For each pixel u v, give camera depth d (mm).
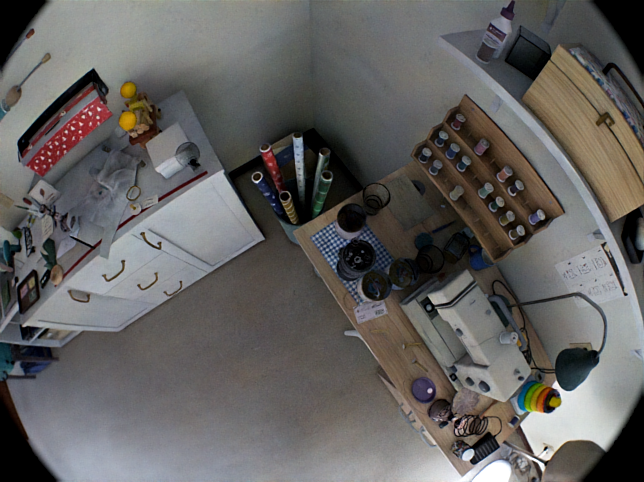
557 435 813
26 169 701
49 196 804
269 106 1490
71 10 382
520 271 817
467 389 758
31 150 596
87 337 1480
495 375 533
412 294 857
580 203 477
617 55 183
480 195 723
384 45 813
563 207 538
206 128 1348
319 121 1760
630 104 190
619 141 204
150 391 1391
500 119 600
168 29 745
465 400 749
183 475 1190
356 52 972
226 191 1014
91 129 768
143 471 1159
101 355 1445
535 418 1012
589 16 186
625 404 345
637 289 236
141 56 770
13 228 808
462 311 591
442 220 972
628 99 195
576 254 547
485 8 411
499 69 376
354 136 1456
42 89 531
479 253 844
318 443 1321
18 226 816
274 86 1370
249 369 1472
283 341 1531
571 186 485
